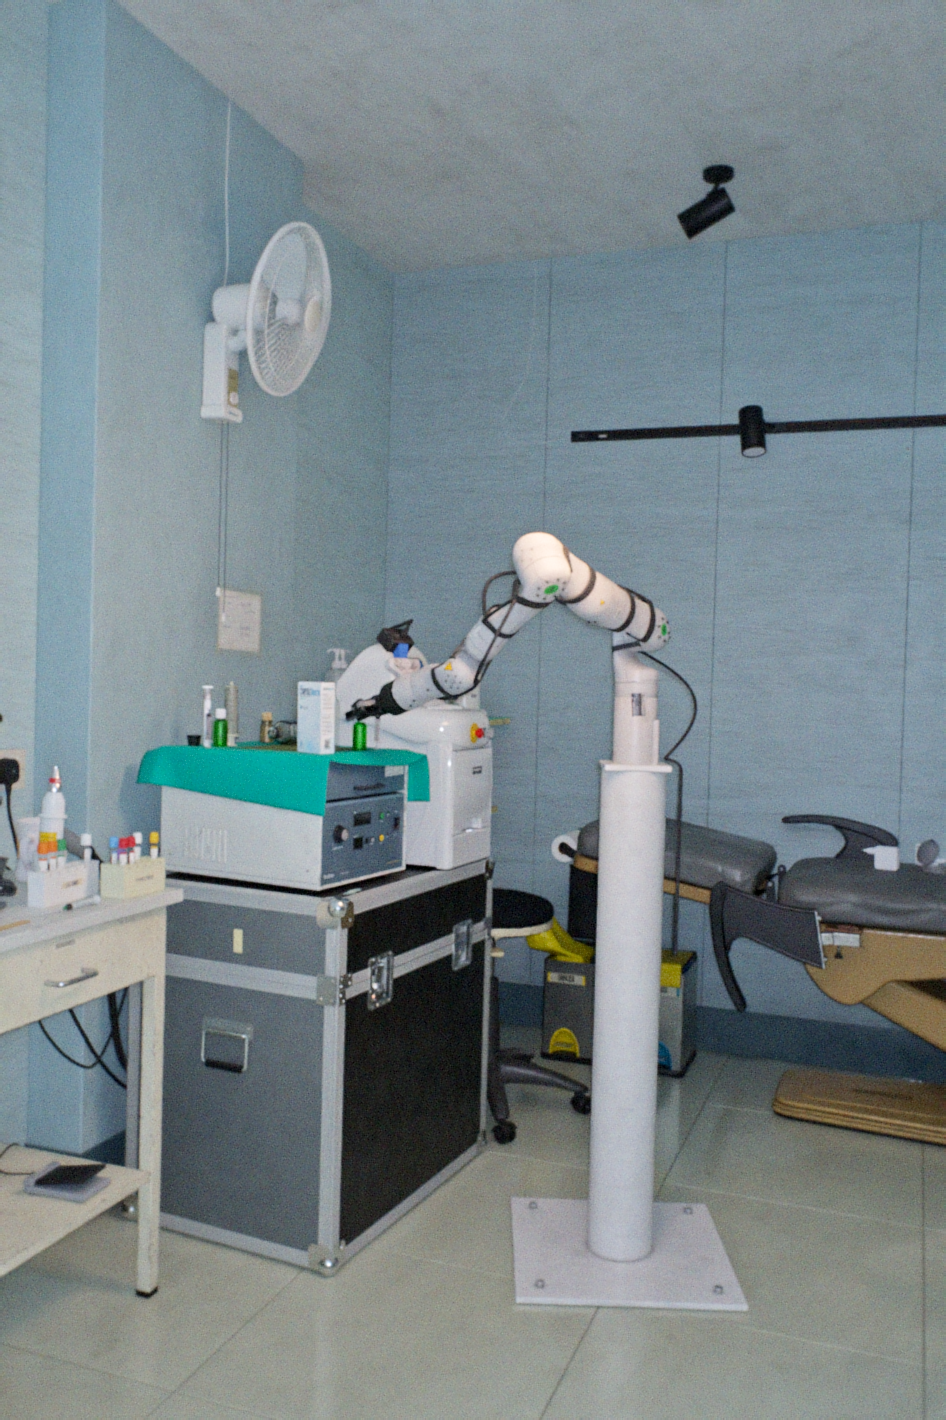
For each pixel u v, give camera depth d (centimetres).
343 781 258.7
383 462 440.0
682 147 331.0
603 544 415.5
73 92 265.6
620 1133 252.3
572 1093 358.6
